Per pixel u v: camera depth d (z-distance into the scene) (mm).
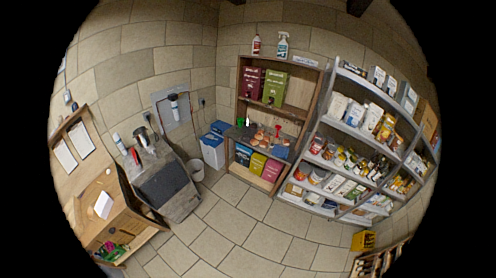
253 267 635
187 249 716
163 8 393
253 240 929
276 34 819
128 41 355
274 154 1014
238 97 1172
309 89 940
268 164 1313
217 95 1635
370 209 573
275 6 619
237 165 1671
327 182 886
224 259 704
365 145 787
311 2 419
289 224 1086
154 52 638
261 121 1433
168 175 755
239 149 1524
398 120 394
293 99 1083
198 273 486
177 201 816
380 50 279
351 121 551
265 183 1447
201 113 1552
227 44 1131
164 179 721
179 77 1020
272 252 792
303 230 989
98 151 401
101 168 429
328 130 1017
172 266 458
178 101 1131
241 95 1164
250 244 886
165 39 651
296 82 979
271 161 1355
